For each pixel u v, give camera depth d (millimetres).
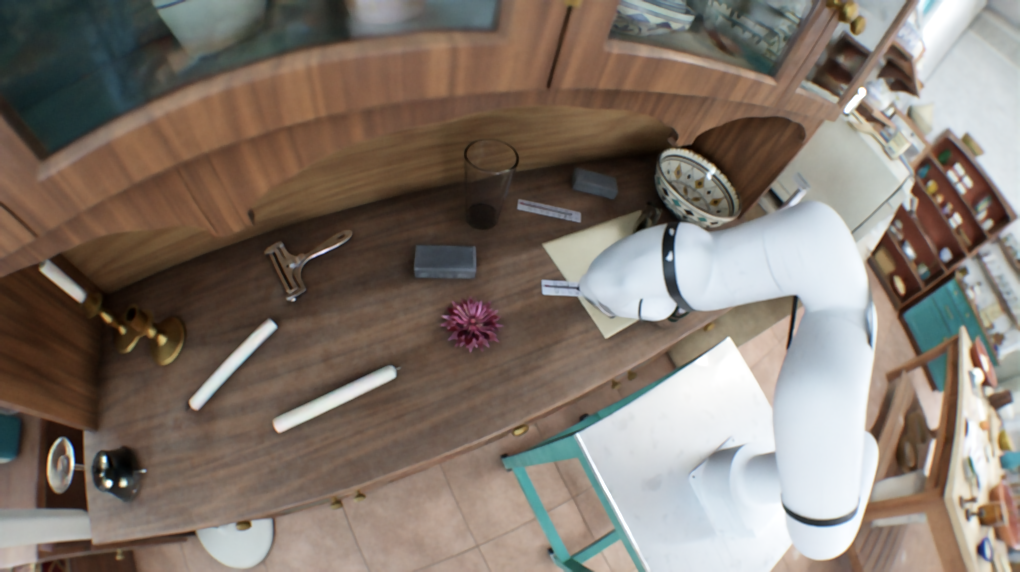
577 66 214
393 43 153
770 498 344
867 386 166
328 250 537
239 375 401
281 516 839
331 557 880
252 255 503
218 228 201
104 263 334
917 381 1938
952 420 810
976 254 1493
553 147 710
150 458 288
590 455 465
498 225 637
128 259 370
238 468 335
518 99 245
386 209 609
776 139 646
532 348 522
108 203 123
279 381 414
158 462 291
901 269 2408
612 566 1038
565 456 550
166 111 105
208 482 309
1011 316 1126
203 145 134
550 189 718
